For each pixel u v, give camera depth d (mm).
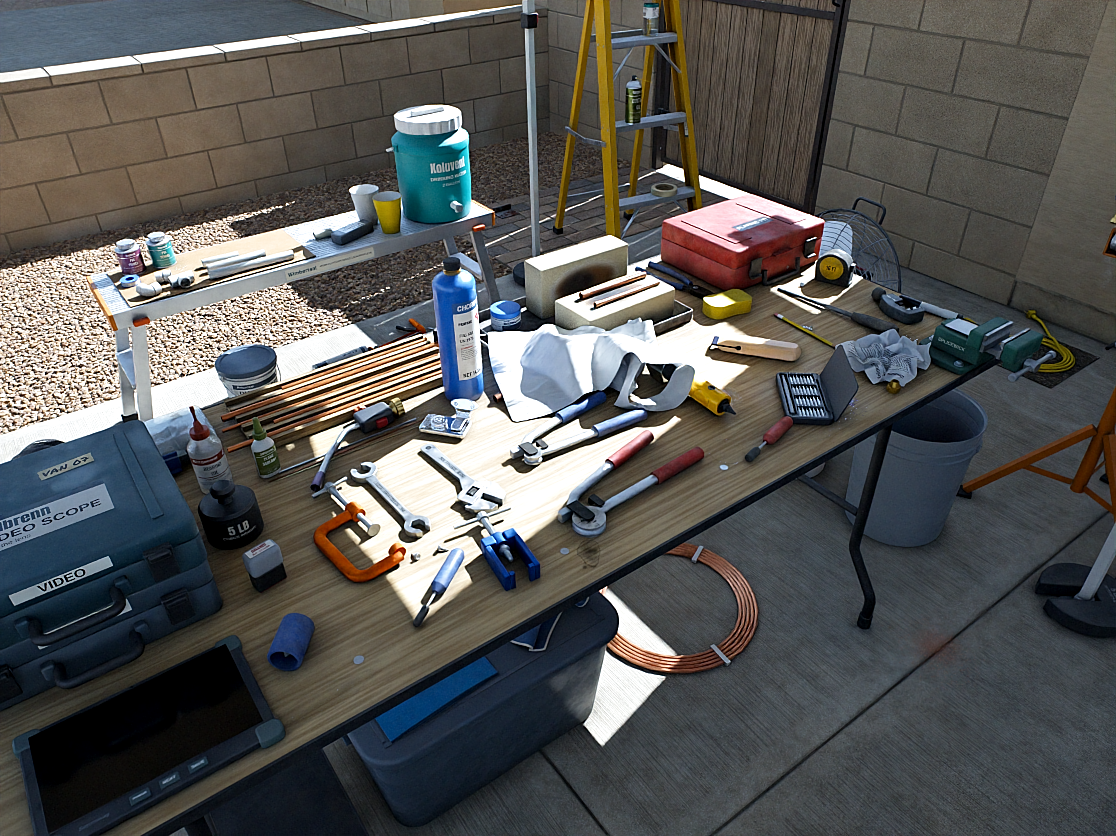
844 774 1660
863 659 1892
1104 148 2832
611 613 1632
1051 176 3004
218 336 3212
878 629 1963
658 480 1264
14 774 892
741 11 3924
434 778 1504
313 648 1025
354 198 2722
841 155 3697
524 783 1657
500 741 1583
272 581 1107
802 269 1907
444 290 1341
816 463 1326
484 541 1138
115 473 1050
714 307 1699
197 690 960
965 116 3184
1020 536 2215
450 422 1402
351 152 4725
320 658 1012
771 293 1808
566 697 1652
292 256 2552
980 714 1768
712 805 1611
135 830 838
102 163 4009
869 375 1502
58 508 995
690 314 1698
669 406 1449
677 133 4561
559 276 1687
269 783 1557
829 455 1340
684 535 1186
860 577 1910
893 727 1746
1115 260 2927
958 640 1932
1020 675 1848
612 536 1181
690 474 1294
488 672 1517
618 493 1260
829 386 1454
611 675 1868
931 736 1726
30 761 890
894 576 2103
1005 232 3215
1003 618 1983
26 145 3794
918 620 1983
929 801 1610
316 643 1032
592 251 1725
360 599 1091
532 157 3274
